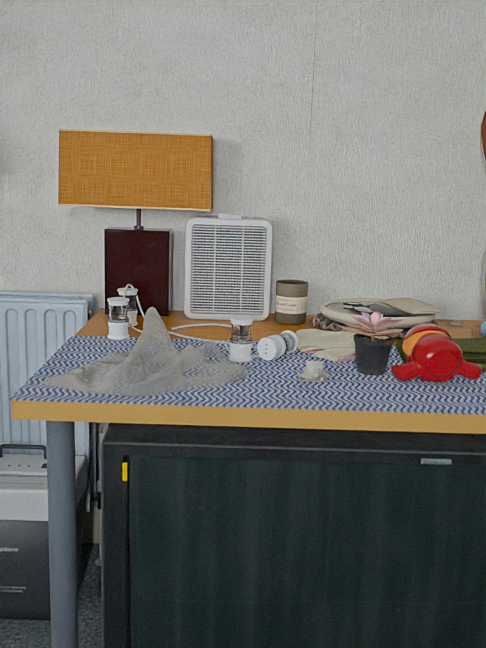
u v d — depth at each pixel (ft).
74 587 4.287
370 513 4.288
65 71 6.075
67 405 3.849
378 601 4.420
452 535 4.319
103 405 3.851
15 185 6.278
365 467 4.229
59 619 4.283
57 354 4.776
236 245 6.044
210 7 5.977
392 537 4.336
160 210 6.341
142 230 5.962
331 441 4.319
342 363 4.816
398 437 4.423
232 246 5.934
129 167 5.718
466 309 6.572
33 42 6.021
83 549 6.864
